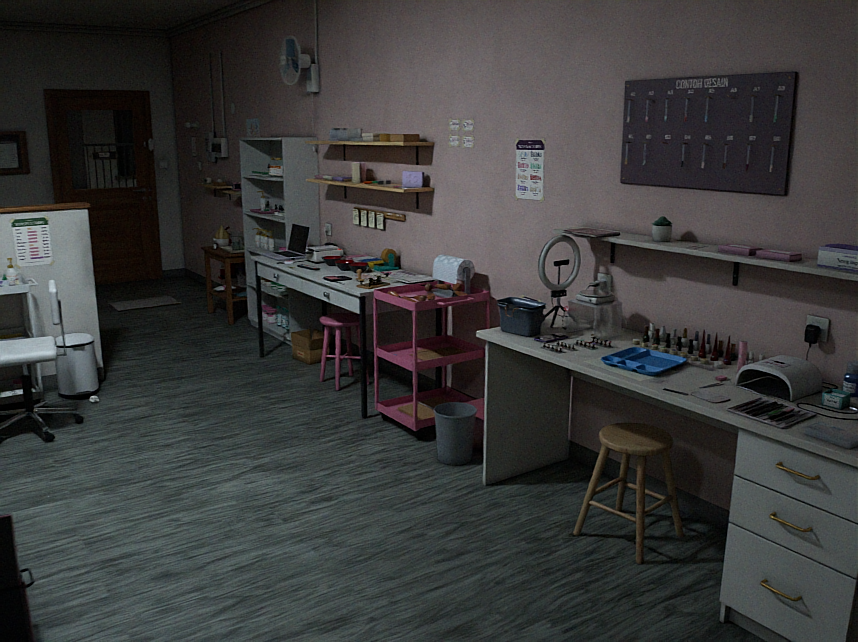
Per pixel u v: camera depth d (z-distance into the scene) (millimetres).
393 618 2664
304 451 4074
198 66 7776
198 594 2794
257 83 6616
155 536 3199
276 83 6301
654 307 3404
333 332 6035
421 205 4801
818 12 2624
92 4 6600
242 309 7338
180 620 2640
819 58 2645
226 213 7642
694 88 3066
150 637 2546
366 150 5259
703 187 3097
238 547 3121
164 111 8529
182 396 4915
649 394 2718
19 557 3019
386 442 4196
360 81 5205
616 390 3603
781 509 2364
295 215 5860
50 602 2728
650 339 3364
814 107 2686
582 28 3526
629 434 3129
